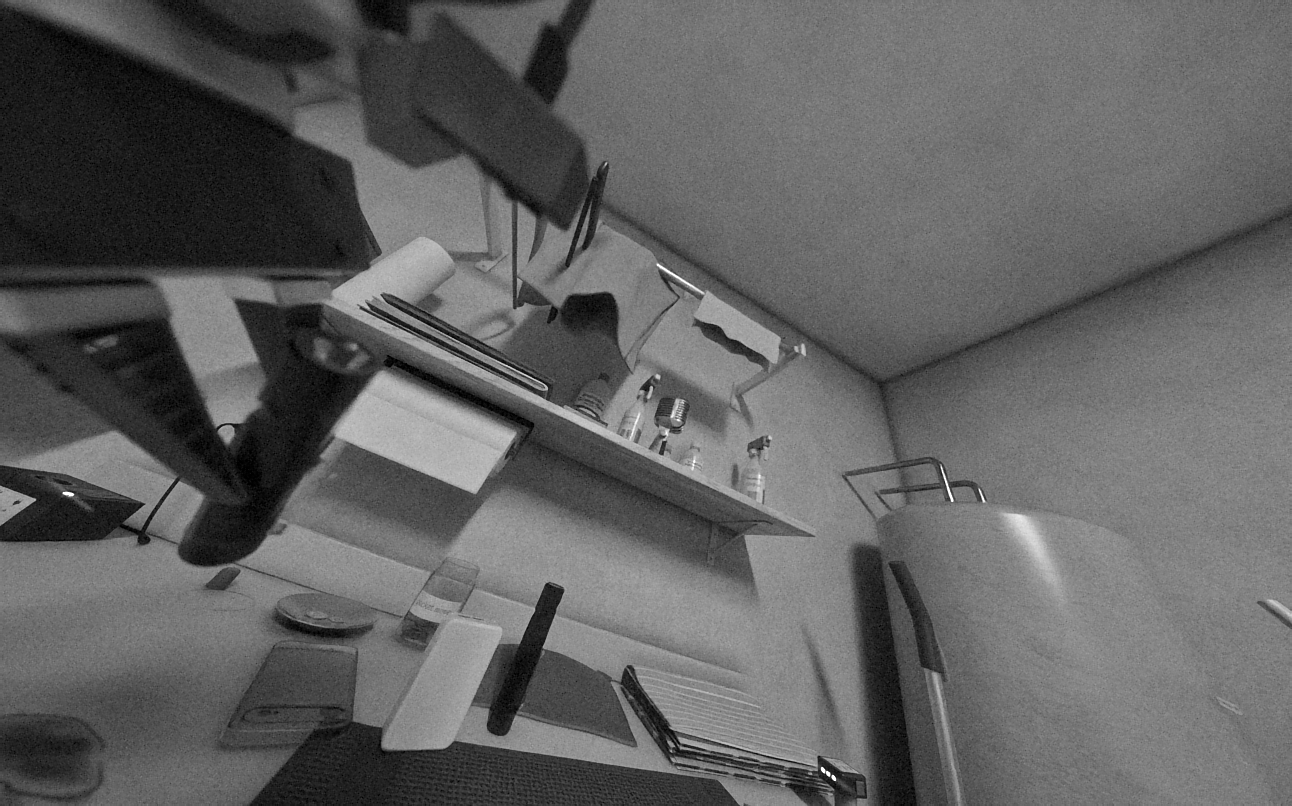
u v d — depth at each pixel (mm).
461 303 766
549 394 594
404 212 819
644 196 1166
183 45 61
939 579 626
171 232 72
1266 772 368
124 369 74
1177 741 381
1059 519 566
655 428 843
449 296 761
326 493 497
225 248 83
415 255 593
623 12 784
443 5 878
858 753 666
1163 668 425
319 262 113
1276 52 540
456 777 217
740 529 752
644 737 376
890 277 1125
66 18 50
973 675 520
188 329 513
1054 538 551
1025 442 956
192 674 214
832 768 342
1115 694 422
